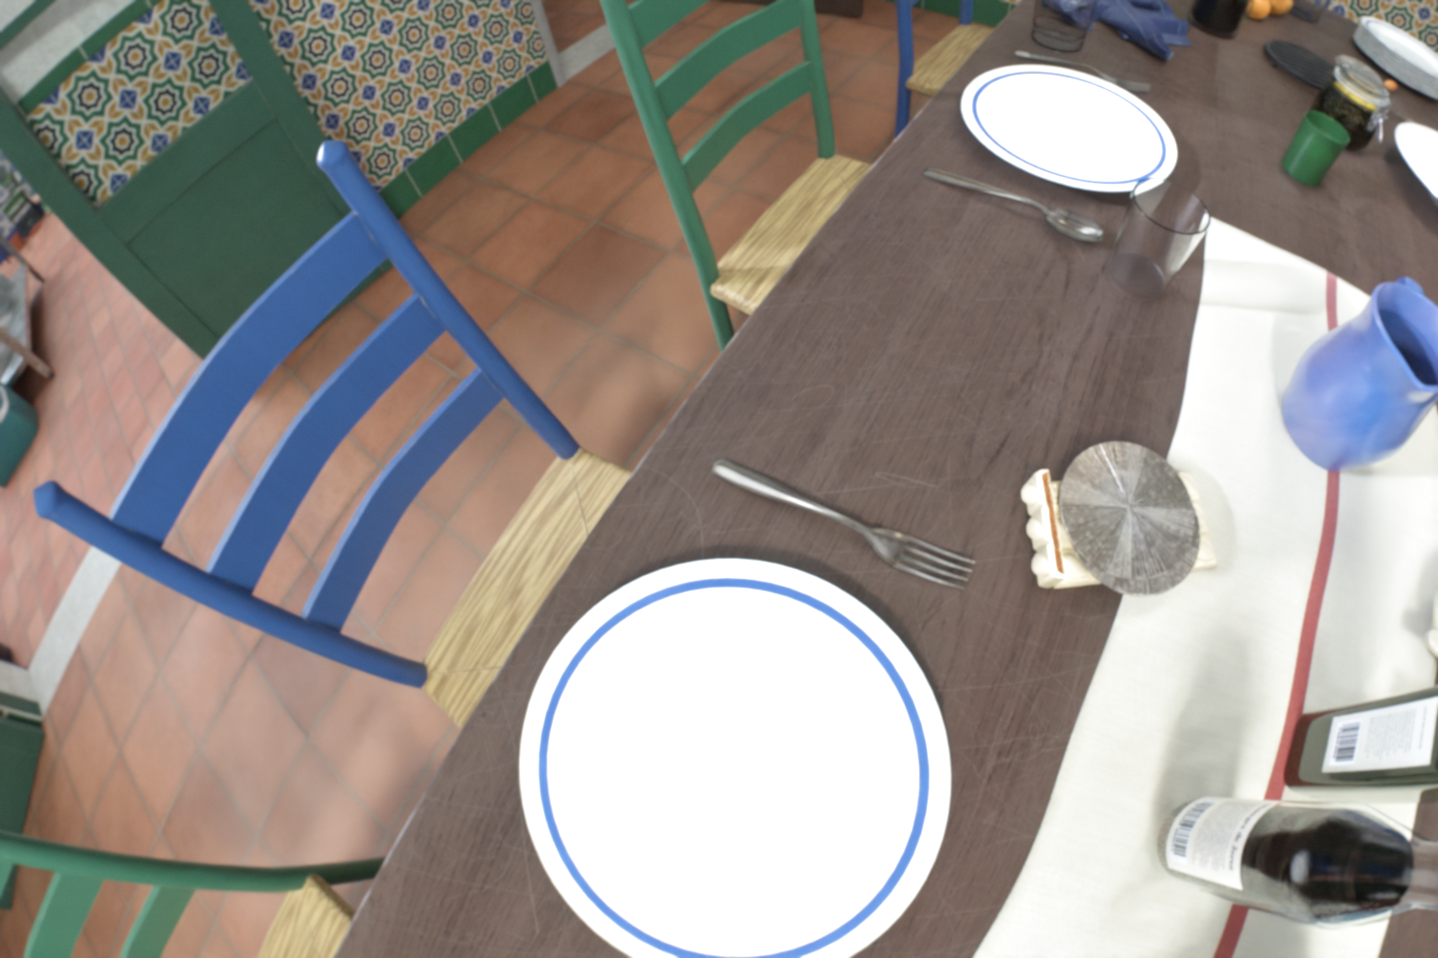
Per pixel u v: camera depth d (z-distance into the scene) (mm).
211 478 1142
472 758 306
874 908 264
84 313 1497
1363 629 356
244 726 830
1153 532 378
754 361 474
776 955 247
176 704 810
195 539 1043
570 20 2442
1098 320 505
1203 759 318
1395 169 698
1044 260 541
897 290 516
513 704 328
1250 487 421
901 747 315
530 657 346
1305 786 281
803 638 350
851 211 568
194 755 760
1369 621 359
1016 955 258
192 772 737
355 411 468
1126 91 724
